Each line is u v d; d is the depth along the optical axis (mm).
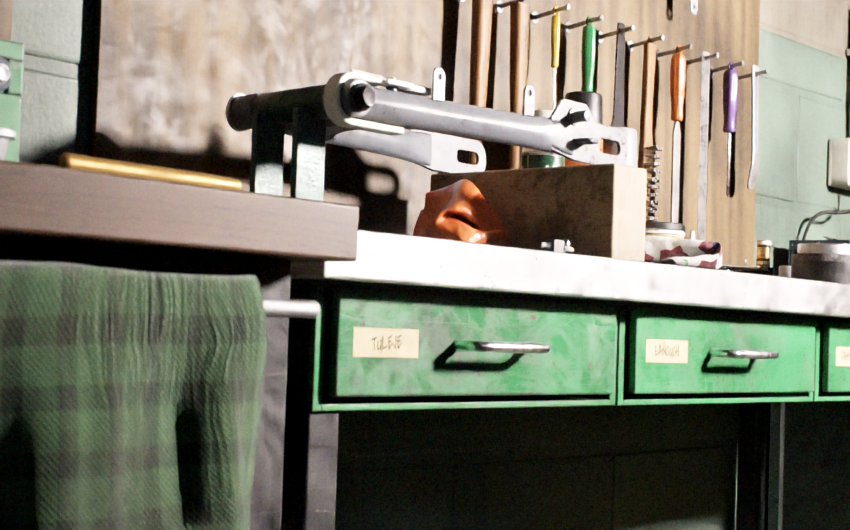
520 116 1515
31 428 804
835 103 2810
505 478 2047
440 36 1921
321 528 1241
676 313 1631
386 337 1278
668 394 1749
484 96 1910
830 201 2791
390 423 1871
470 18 1966
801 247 2059
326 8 1764
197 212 967
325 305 1246
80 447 823
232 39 1653
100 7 1521
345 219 1070
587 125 1595
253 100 1466
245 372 923
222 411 905
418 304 1310
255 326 931
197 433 898
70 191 893
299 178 1382
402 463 1890
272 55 1699
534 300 1438
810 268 2029
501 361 1398
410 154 1705
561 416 2146
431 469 1931
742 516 2467
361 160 1809
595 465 2209
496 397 1483
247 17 1670
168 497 883
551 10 2045
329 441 1249
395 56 1856
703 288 1615
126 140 1544
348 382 1243
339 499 1802
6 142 940
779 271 2462
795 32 2688
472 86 1906
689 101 2380
